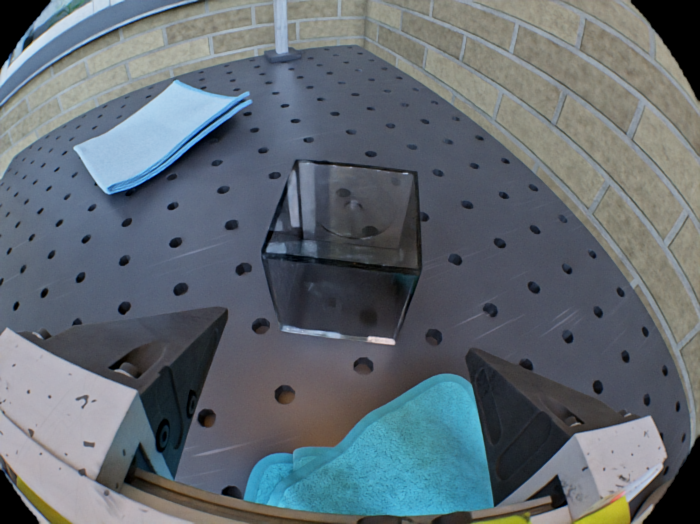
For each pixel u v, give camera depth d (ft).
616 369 0.642
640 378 0.615
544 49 1.111
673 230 0.780
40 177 1.127
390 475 0.456
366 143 1.167
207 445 0.556
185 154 1.130
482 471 0.472
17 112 1.648
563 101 1.158
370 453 0.497
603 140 1.027
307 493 0.445
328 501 0.430
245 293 0.773
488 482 0.449
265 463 0.540
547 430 0.217
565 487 0.165
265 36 2.441
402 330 0.726
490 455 0.283
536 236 0.918
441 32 1.752
